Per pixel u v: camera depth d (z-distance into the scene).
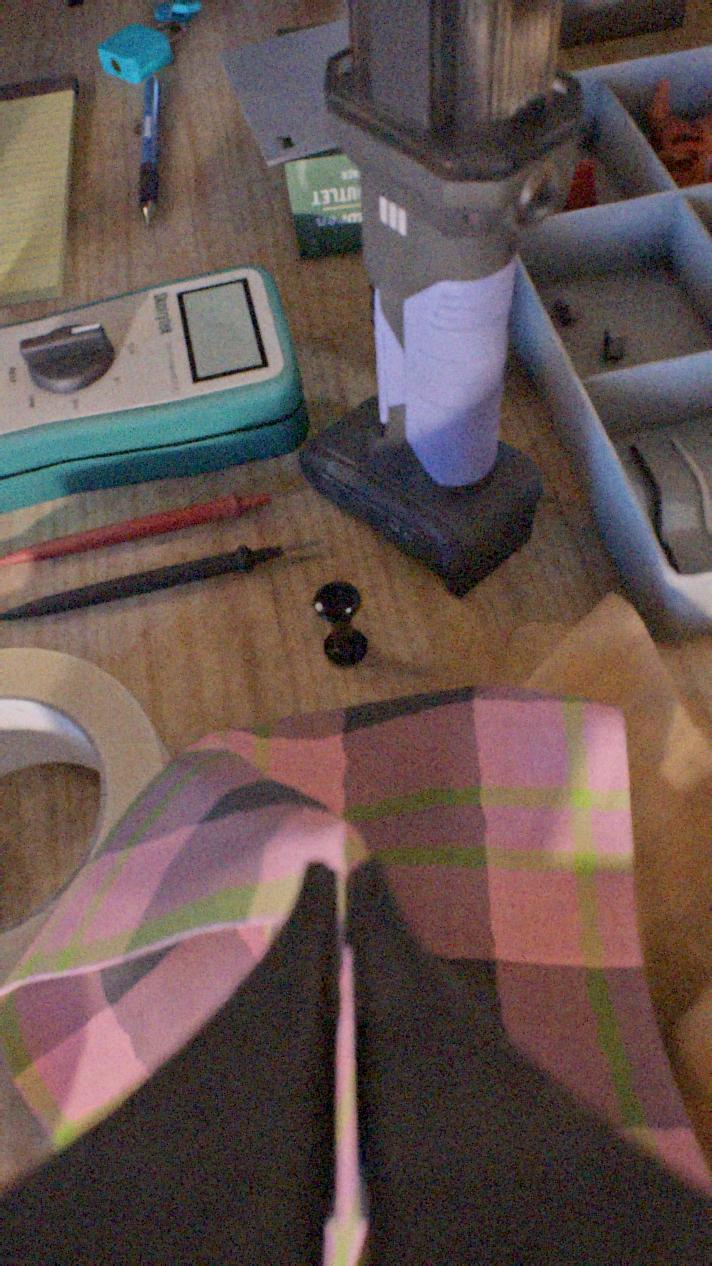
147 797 0.255
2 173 0.541
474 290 0.268
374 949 0.100
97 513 0.417
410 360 0.302
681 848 0.303
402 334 0.296
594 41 0.567
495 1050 0.080
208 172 0.536
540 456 0.411
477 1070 0.077
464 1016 0.086
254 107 0.464
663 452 0.401
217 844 0.190
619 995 0.269
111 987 0.291
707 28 0.568
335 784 0.316
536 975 0.269
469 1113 0.071
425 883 0.280
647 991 0.271
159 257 0.502
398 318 0.292
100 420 0.391
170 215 0.519
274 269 0.489
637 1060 0.254
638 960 0.276
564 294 0.437
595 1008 0.265
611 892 0.284
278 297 0.422
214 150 0.547
